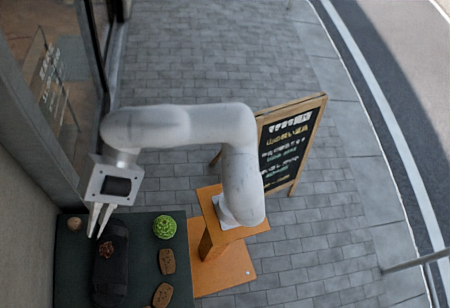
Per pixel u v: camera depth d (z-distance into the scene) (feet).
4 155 1.758
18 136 1.682
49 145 1.945
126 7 8.409
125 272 2.465
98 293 2.252
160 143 1.714
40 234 2.295
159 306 2.467
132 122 1.674
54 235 2.631
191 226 5.932
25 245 1.979
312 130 5.105
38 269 2.155
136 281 2.579
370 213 6.819
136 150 1.932
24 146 1.790
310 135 5.203
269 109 4.238
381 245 6.434
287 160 5.427
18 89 1.439
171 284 2.625
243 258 5.780
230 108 1.816
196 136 1.838
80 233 2.694
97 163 1.799
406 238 6.632
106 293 2.165
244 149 1.999
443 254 4.397
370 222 6.695
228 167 1.964
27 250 2.002
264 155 4.892
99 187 1.869
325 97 4.579
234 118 1.791
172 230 2.730
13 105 1.428
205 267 5.568
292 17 10.437
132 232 2.803
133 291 2.528
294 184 6.324
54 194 2.534
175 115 1.689
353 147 7.751
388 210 6.950
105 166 1.845
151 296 2.536
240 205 2.013
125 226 2.666
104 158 1.897
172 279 2.650
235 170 1.927
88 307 2.371
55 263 2.500
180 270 2.705
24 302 1.803
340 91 8.785
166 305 2.490
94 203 1.929
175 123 1.679
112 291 2.154
